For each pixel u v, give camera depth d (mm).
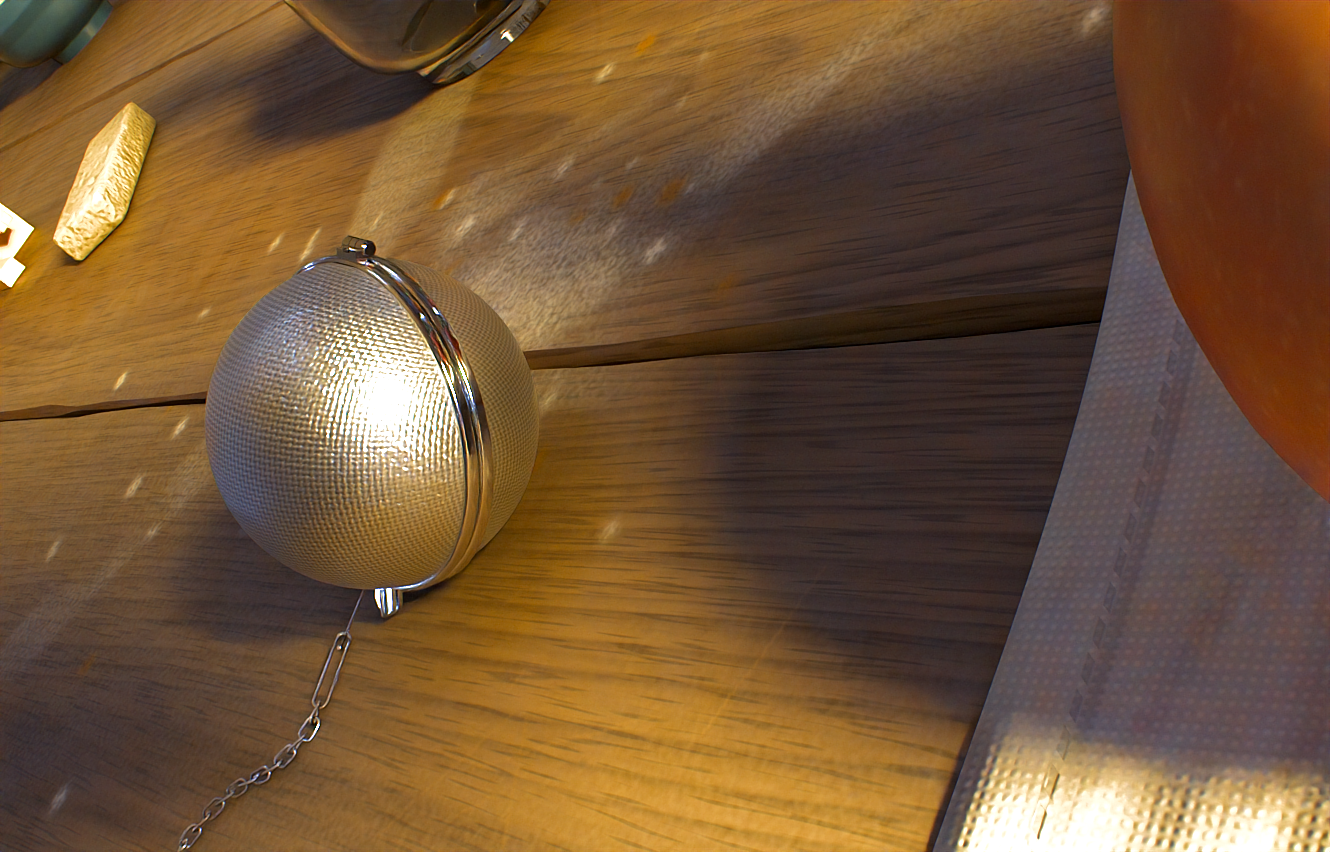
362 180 420
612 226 305
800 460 223
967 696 177
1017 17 252
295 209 445
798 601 206
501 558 261
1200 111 98
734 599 215
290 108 511
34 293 607
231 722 292
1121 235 201
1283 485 163
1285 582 156
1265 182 94
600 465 257
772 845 184
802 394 231
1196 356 182
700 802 196
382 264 248
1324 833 139
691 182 293
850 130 266
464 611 259
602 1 378
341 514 238
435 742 243
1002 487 193
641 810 202
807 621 202
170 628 335
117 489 409
